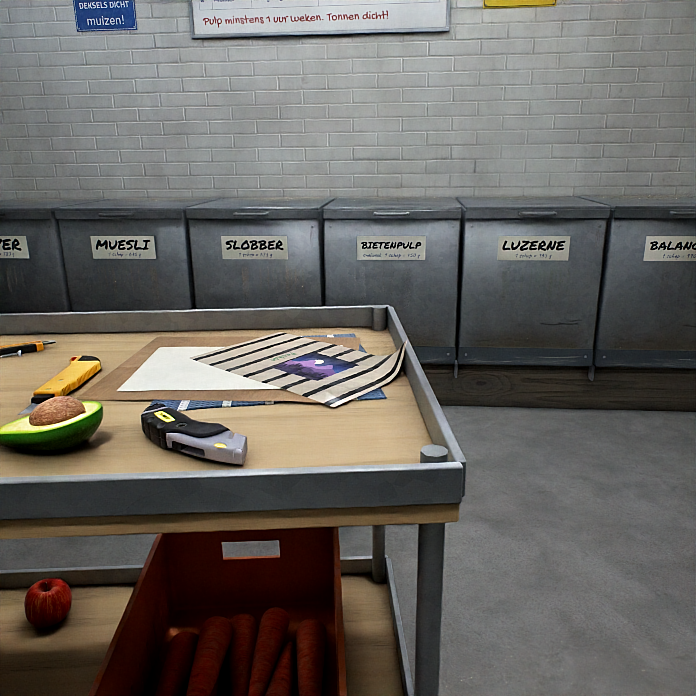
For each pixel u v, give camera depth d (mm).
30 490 492
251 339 972
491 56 2632
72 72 2809
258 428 662
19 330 1020
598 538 1667
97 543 1670
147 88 2800
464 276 2345
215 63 2741
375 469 502
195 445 587
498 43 2614
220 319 1031
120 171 2925
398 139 2767
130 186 2942
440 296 2377
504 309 2369
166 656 954
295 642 1023
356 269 2375
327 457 597
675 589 1470
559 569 1545
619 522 1737
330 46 2678
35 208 2408
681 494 1875
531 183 2771
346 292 2406
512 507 1817
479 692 1196
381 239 2331
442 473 505
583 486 1926
